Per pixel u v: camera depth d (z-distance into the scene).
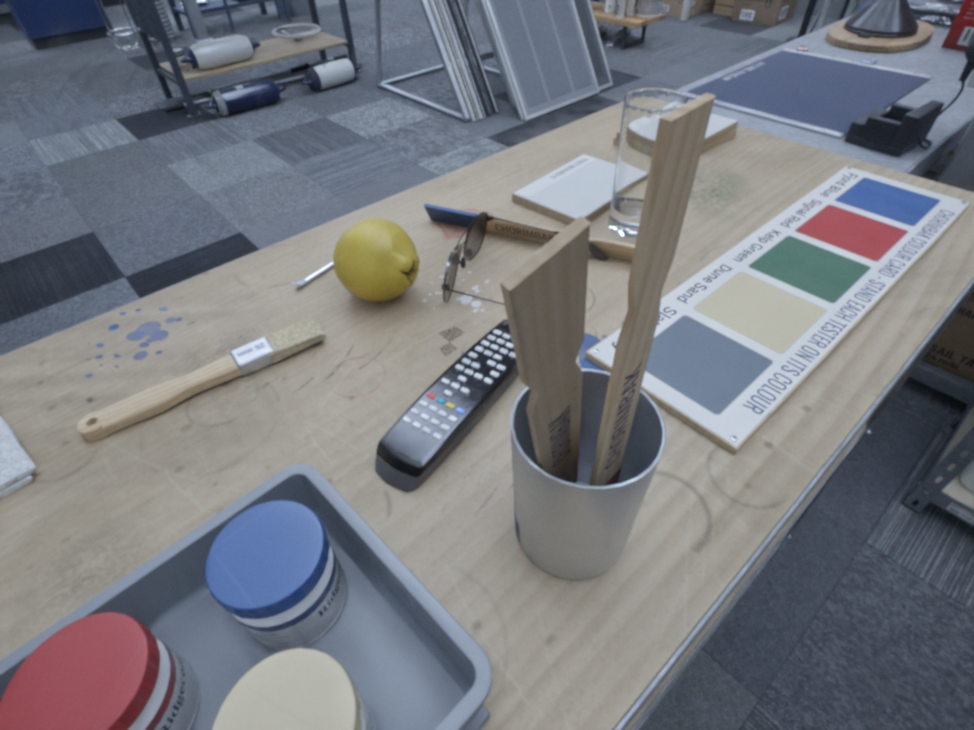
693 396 0.445
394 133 3.217
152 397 0.456
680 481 0.396
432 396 0.433
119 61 4.525
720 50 4.231
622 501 0.277
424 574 0.352
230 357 0.488
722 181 0.733
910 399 1.612
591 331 0.519
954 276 0.565
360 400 0.464
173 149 3.144
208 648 0.319
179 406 0.465
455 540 0.368
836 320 0.508
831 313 0.515
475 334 0.521
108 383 0.488
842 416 0.435
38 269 2.268
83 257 2.325
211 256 2.300
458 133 3.187
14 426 0.455
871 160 0.810
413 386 0.474
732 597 0.725
